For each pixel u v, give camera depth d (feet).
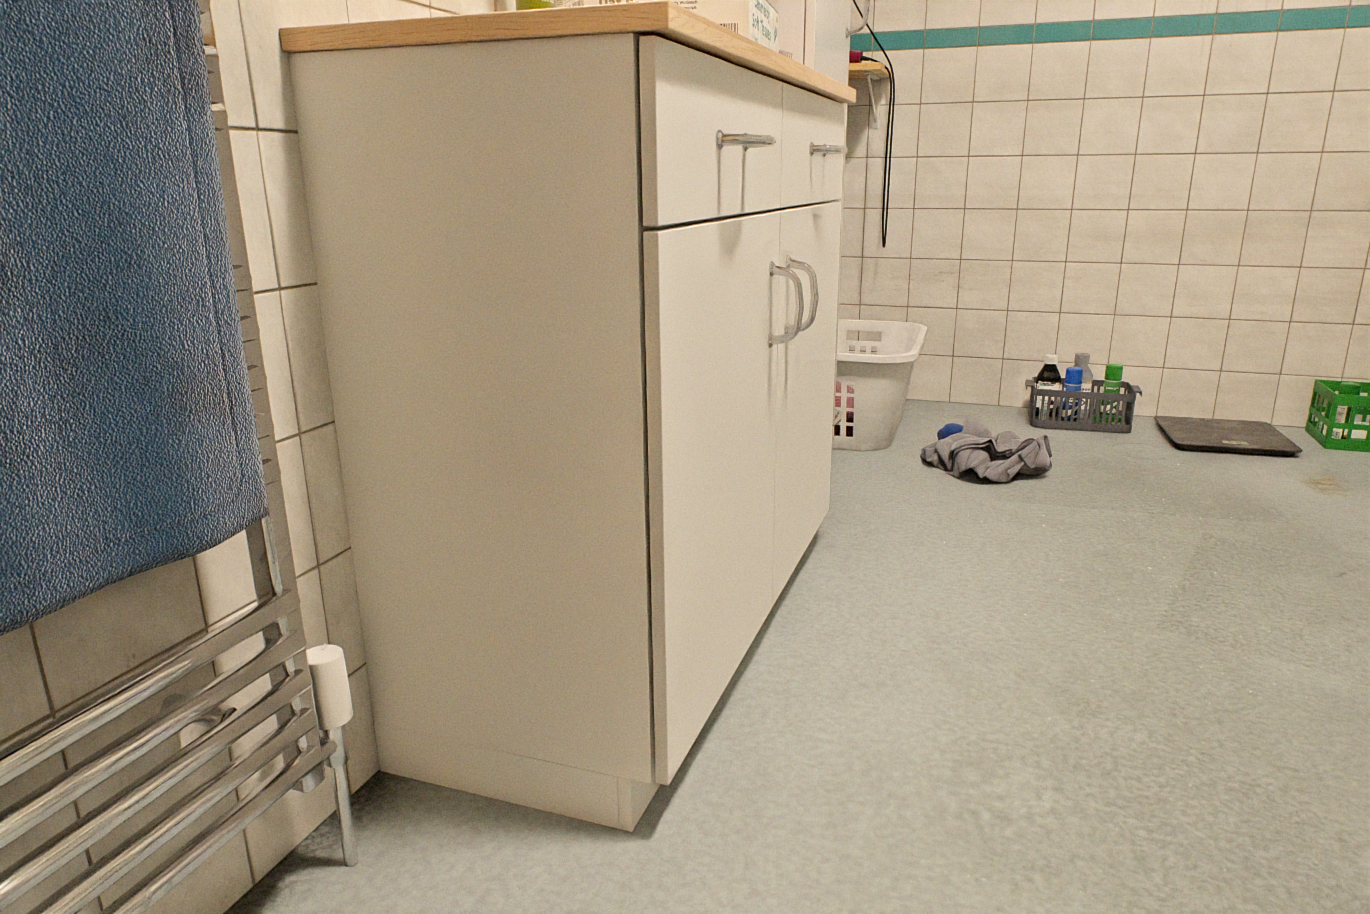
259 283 2.897
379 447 3.247
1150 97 8.229
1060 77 8.414
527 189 2.774
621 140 2.633
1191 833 3.339
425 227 2.930
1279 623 4.878
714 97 3.036
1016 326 9.158
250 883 3.100
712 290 3.204
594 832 3.366
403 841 3.327
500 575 3.229
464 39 2.678
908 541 5.995
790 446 4.635
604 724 3.264
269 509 2.643
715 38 2.835
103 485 2.055
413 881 3.138
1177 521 6.303
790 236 4.222
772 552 4.471
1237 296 8.440
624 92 2.590
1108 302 8.816
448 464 3.167
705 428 3.274
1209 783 3.611
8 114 1.783
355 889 3.105
